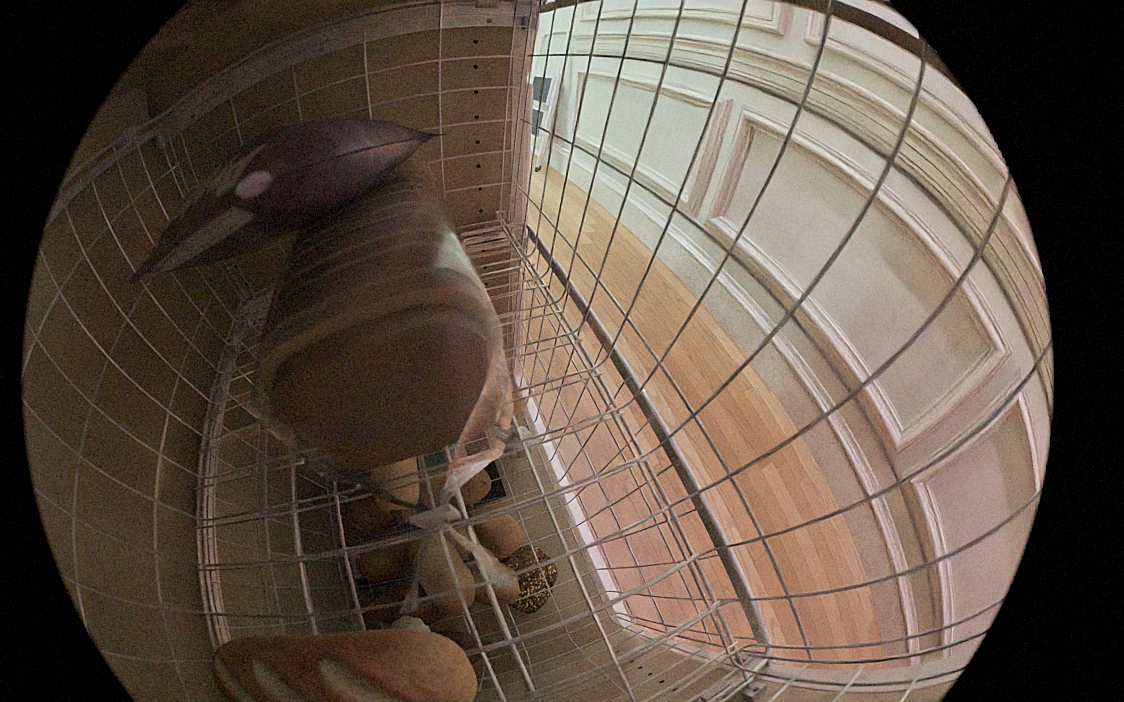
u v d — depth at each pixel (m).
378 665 0.088
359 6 0.111
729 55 0.067
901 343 0.409
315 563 0.353
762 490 0.689
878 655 0.283
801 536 0.603
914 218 0.264
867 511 0.526
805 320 0.695
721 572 0.574
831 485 0.670
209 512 0.170
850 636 0.381
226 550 0.187
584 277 1.129
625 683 0.117
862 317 0.514
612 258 1.217
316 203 0.109
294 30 0.097
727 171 0.747
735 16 0.350
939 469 0.287
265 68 0.114
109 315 0.079
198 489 0.159
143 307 0.128
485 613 0.428
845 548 0.558
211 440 0.200
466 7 0.152
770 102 0.489
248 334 0.345
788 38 0.280
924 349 0.341
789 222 0.645
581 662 0.333
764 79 0.450
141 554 0.072
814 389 0.712
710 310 1.070
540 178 1.715
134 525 0.077
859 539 0.542
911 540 0.350
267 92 0.140
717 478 0.712
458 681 0.098
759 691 0.100
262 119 0.161
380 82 0.198
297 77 0.147
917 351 0.364
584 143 1.428
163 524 0.113
